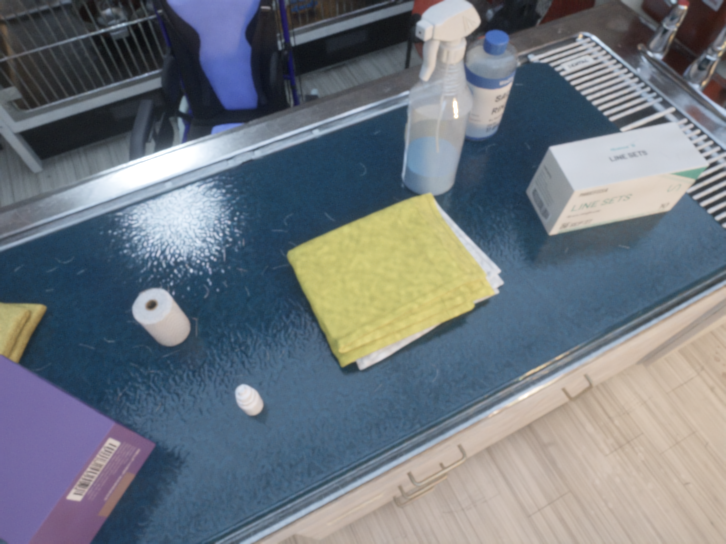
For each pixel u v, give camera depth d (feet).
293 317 2.102
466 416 1.978
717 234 2.312
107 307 2.130
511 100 2.790
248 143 2.759
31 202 2.549
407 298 2.002
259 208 2.402
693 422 4.890
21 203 2.537
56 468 1.453
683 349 5.288
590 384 2.826
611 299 2.138
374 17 7.199
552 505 4.515
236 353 2.019
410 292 2.016
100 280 2.199
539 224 2.345
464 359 2.002
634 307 2.118
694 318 3.792
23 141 6.343
